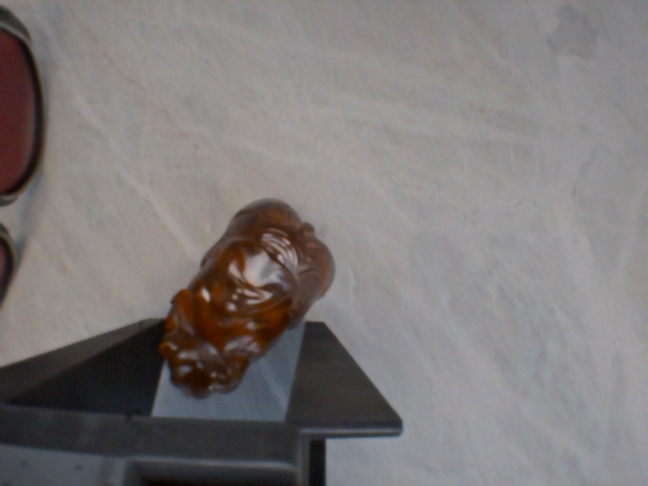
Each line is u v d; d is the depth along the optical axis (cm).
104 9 18.8
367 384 9.8
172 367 14.9
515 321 18.6
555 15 18.6
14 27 15.7
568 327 18.5
